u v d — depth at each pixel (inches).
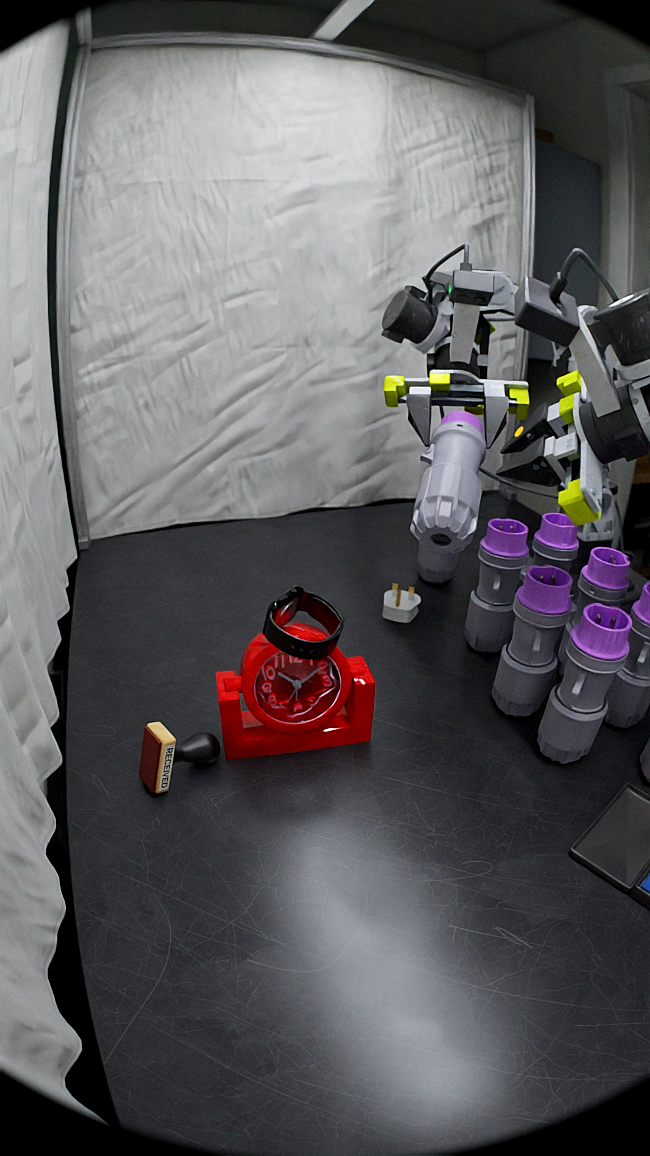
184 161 27.24
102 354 31.26
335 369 37.50
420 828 16.80
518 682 20.60
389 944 12.77
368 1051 9.53
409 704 22.62
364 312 35.81
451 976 11.65
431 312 23.34
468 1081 8.39
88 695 21.99
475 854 15.70
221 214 29.76
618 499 56.78
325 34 22.75
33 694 16.65
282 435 37.93
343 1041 9.83
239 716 18.54
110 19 32.96
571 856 15.21
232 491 38.80
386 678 24.17
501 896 14.10
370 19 42.44
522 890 14.22
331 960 12.27
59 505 30.68
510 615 24.54
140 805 17.04
